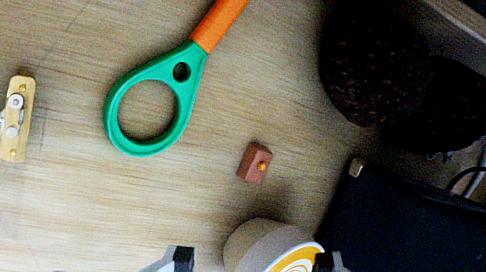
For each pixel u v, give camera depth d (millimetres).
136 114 279
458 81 239
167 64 257
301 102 296
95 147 283
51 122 272
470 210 291
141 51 263
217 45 269
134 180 297
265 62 279
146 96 275
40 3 243
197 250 332
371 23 219
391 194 255
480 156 386
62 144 279
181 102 268
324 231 337
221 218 324
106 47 259
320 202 341
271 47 275
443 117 245
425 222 215
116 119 267
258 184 318
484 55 253
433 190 353
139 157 291
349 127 316
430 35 259
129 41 260
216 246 335
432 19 227
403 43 199
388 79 208
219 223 326
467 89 234
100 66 263
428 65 203
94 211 302
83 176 290
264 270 262
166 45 264
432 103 250
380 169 315
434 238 205
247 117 293
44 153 280
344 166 331
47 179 287
